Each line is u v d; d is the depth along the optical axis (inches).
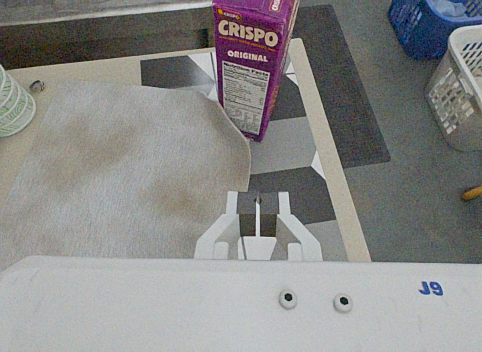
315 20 67.83
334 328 3.86
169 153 16.79
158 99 18.09
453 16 62.61
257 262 4.63
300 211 15.86
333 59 63.78
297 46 20.18
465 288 4.18
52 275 4.55
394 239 50.14
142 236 14.88
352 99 60.10
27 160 16.54
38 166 16.43
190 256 14.57
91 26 20.35
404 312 3.97
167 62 19.30
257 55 11.30
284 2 9.87
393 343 3.71
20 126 17.23
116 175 16.30
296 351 3.68
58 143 16.97
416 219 51.50
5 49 22.73
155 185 16.07
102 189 16.00
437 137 57.59
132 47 24.54
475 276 4.31
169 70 19.07
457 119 53.02
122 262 4.70
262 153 17.06
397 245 49.78
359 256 15.17
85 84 18.49
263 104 13.84
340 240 15.34
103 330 3.94
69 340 3.86
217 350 3.72
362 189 53.30
